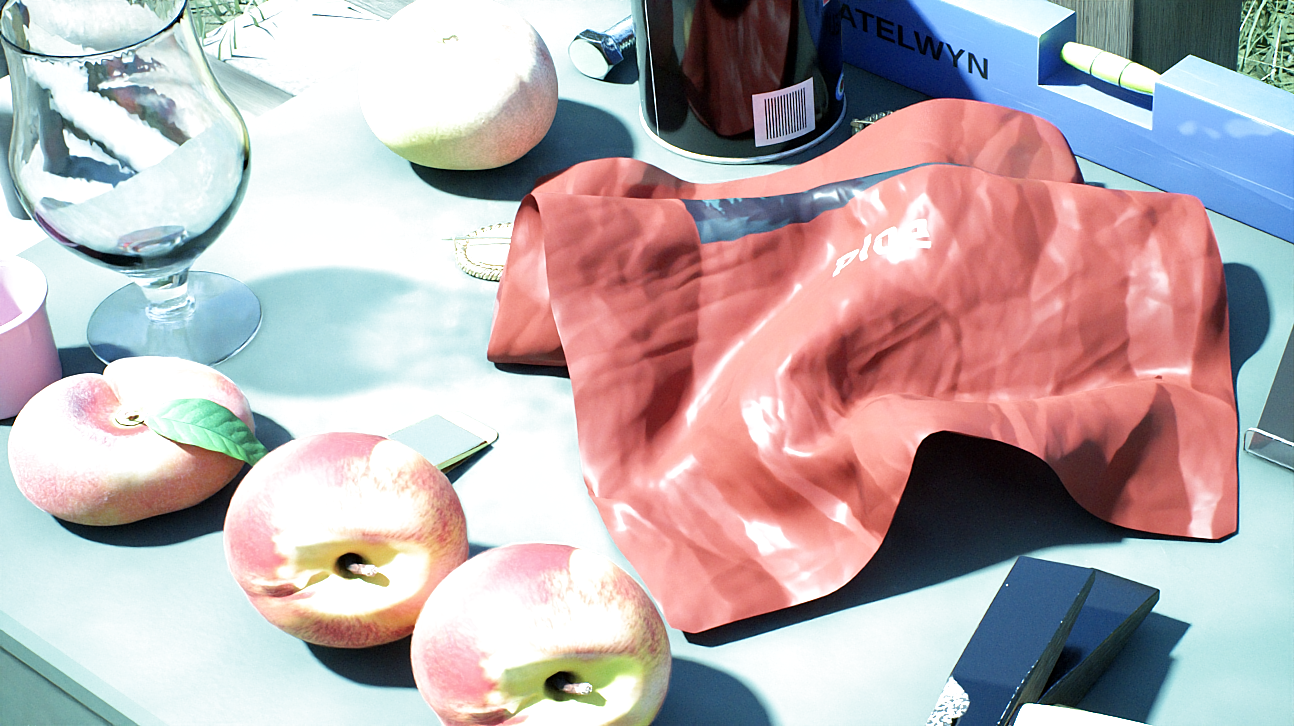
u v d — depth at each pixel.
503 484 0.949
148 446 0.926
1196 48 1.104
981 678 0.810
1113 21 1.069
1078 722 0.798
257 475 0.869
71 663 0.900
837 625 0.890
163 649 0.901
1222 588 0.890
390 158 1.093
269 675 0.889
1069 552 0.907
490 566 0.826
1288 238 1.016
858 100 1.101
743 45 1.035
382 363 1.001
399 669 0.888
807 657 0.880
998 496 0.929
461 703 0.815
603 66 1.116
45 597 0.923
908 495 0.932
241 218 1.071
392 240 1.054
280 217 1.069
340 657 0.893
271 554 0.854
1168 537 0.909
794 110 1.063
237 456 0.930
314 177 1.087
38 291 0.975
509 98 1.042
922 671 0.872
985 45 1.061
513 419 0.974
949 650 0.878
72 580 0.928
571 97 1.116
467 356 1.001
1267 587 0.889
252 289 1.038
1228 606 0.884
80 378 0.957
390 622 0.863
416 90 1.042
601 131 1.097
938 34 1.075
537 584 0.815
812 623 0.891
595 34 1.115
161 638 0.905
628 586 0.828
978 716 0.800
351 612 0.859
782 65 1.046
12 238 1.485
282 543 0.853
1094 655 0.847
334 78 1.137
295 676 0.888
